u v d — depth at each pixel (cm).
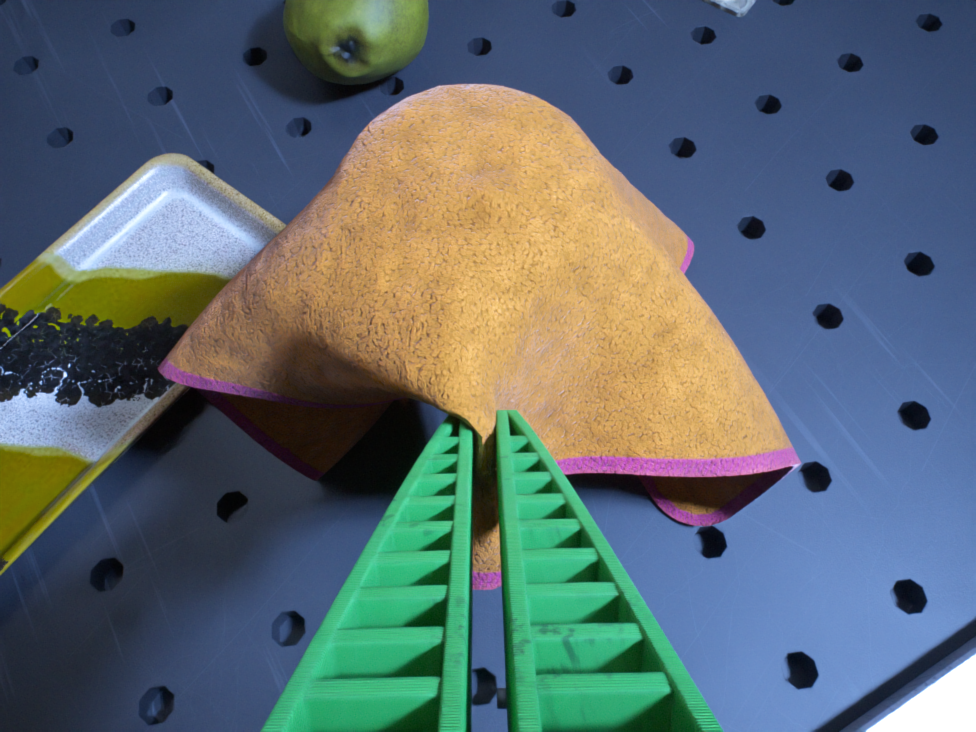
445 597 9.3
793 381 32.5
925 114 37.9
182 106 38.7
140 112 38.6
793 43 39.8
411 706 7.7
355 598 9.3
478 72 39.4
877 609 28.9
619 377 18.5
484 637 28.6
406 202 16.6
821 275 34.5
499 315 15.7
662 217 32.2
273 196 36.5
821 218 35.7
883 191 36.2
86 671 28.4
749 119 38.0
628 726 7.8
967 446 31.3
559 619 9.4
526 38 40.2
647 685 7.7
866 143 37.3
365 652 8.5
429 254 15.9
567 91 38.8
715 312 33.8
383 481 31.0
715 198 36.2
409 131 17.4
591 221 16.8
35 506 30.2
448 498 12.0
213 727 27.6
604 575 9.9
